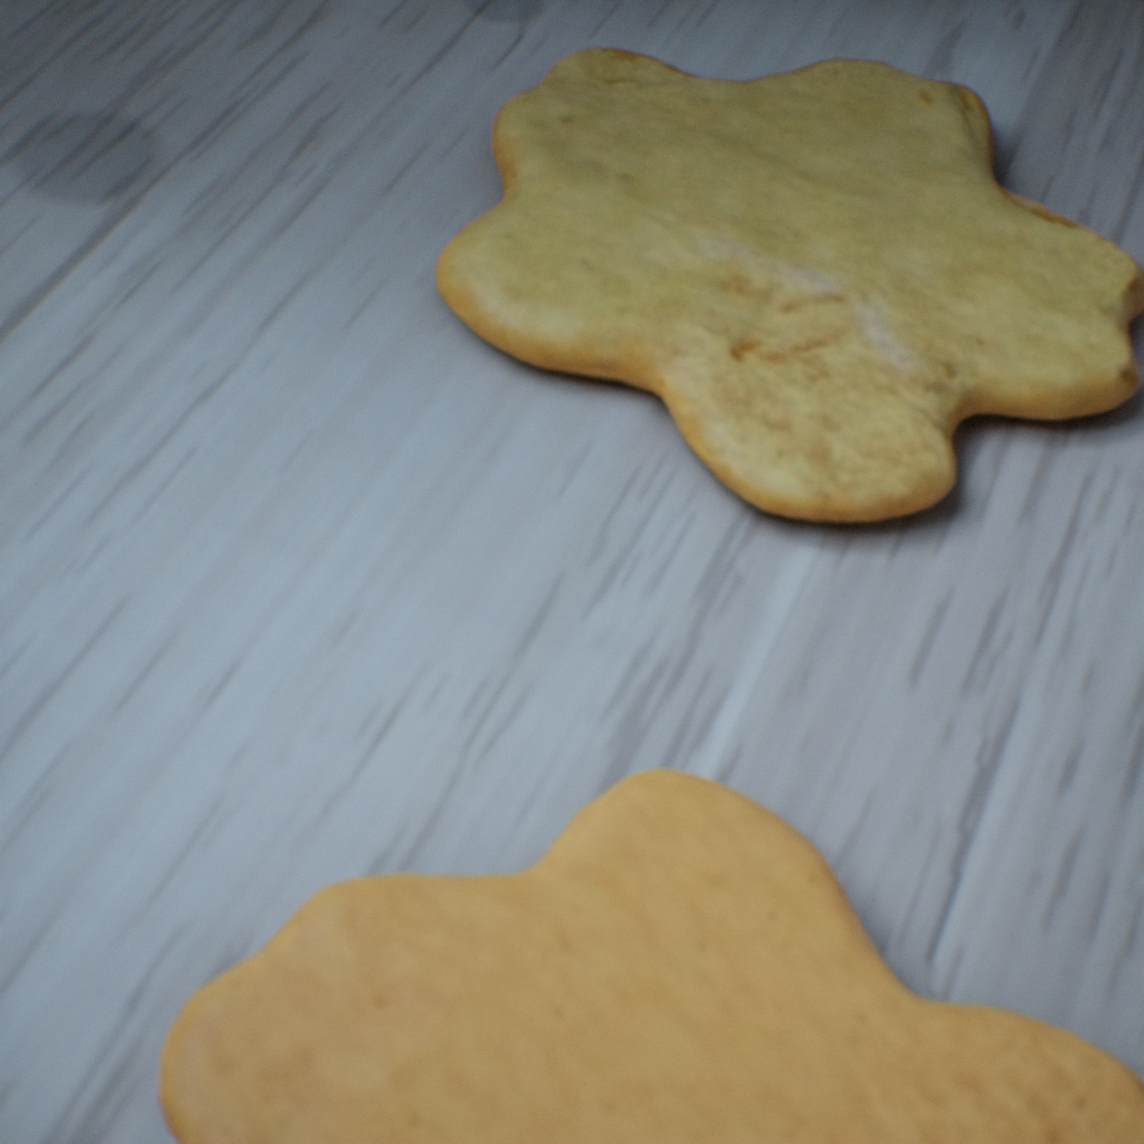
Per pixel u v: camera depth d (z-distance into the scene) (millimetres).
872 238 137
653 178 139
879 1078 91
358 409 127
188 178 142
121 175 142
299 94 151
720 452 123
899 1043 93
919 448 124
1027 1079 92
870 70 152
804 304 131
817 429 124
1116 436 133
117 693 109
